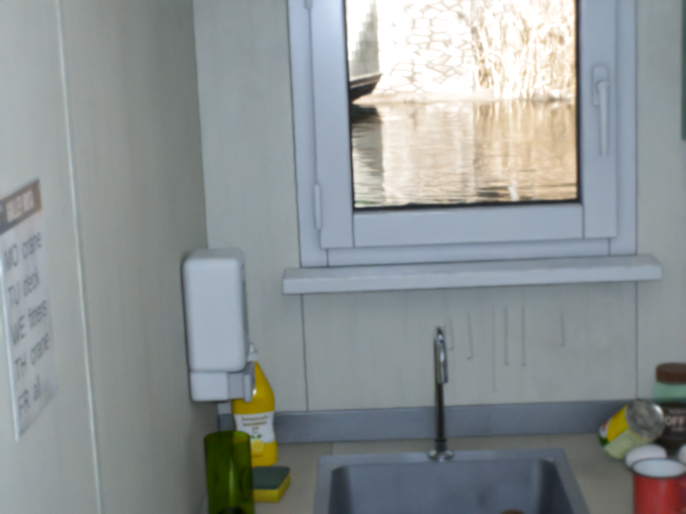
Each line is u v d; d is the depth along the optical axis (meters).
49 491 1.265
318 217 2.433
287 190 2.463
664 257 2.473
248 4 2.401
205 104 2.436
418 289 2.399
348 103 2.438
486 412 2.521
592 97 2.386
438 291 2.494
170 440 1.979
